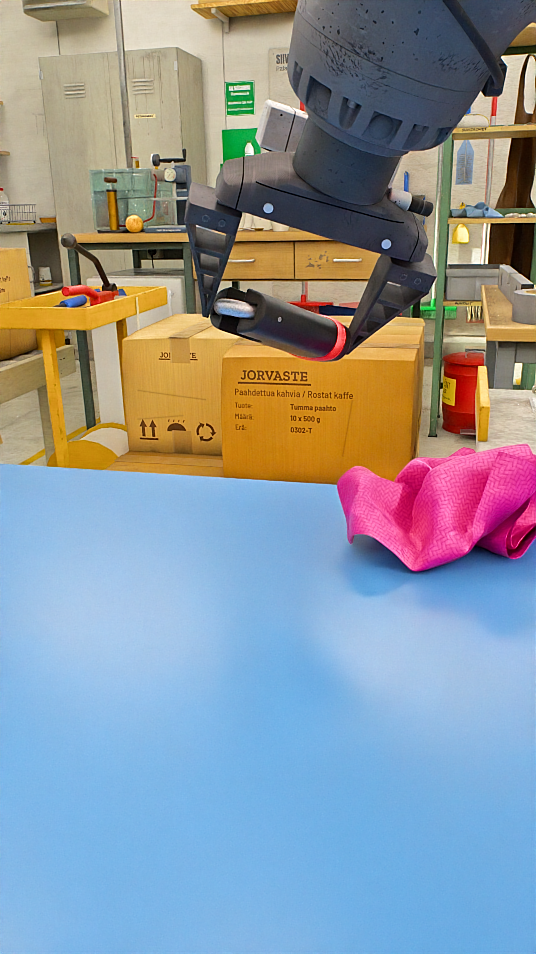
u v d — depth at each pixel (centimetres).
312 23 35.6
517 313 126.6
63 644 40.6
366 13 33.4
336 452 152.4
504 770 30.9
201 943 23.9
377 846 27.4
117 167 473.6
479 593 44.9
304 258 300.8
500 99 449.2
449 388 338.2
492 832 27.9
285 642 40.3
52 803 29.7
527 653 38.8
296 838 27.8
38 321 170.7
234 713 34.7
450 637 40.4
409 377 144.3
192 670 38.0
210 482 64.0
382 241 44.0
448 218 325.5
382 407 147.3
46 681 37.4
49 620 43.0
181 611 43.6
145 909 25.1
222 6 443.3
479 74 36.2
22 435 354.2
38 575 48.3
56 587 46.7
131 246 316.5
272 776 30.8
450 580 46.5
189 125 470.1
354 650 39.4
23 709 35.3
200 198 43.6
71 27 496.3
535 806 29.0
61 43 501.3
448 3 31.7
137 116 460.1
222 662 38.6
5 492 62.8
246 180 41.8
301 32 36.5
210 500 60.1
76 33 496.8
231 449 157.7
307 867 26.6
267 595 45.2
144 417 182.1
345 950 23.6
